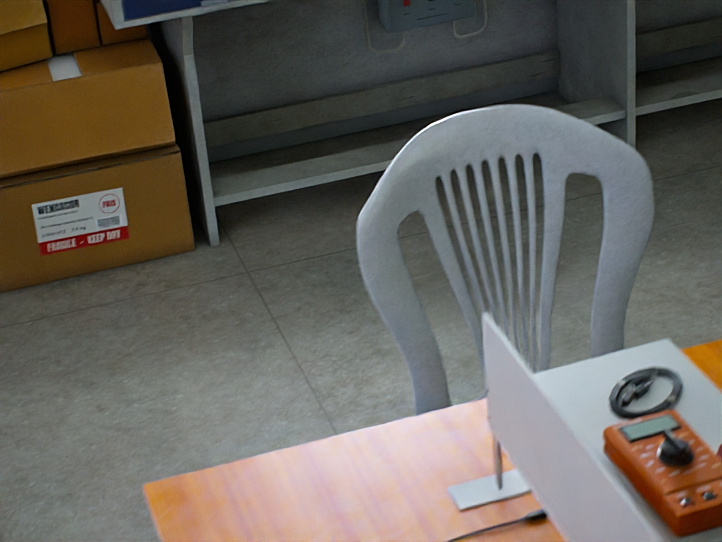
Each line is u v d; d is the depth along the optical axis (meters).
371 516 1.904
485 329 1.820
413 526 1.882
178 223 4.030
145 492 1.978
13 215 3.892
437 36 4.538
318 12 4.401
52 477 3.318
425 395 2.578
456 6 4.408
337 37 4.449
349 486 1.955
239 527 1.906
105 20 3.950
